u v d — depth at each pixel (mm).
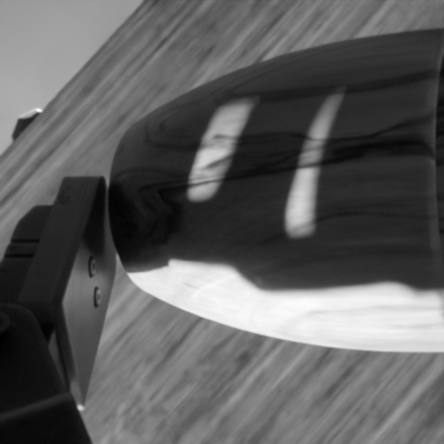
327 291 132
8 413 98
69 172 221
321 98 132
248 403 217
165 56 224
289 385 217
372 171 124
